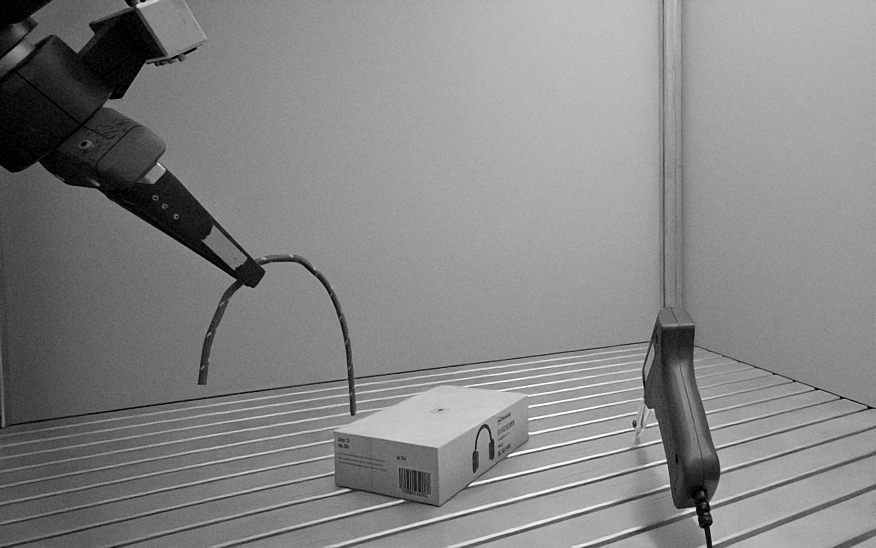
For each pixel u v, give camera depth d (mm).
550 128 1063
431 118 952
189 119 788
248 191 824
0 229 703
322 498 501
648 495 504
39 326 724
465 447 512
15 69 282
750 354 972
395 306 933
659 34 1175
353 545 426
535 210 1053
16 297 713
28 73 285
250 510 475
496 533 434
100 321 750
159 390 782
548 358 1040
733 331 1017
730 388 830
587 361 1016
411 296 945
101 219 748
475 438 528
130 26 322
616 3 1126
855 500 481
